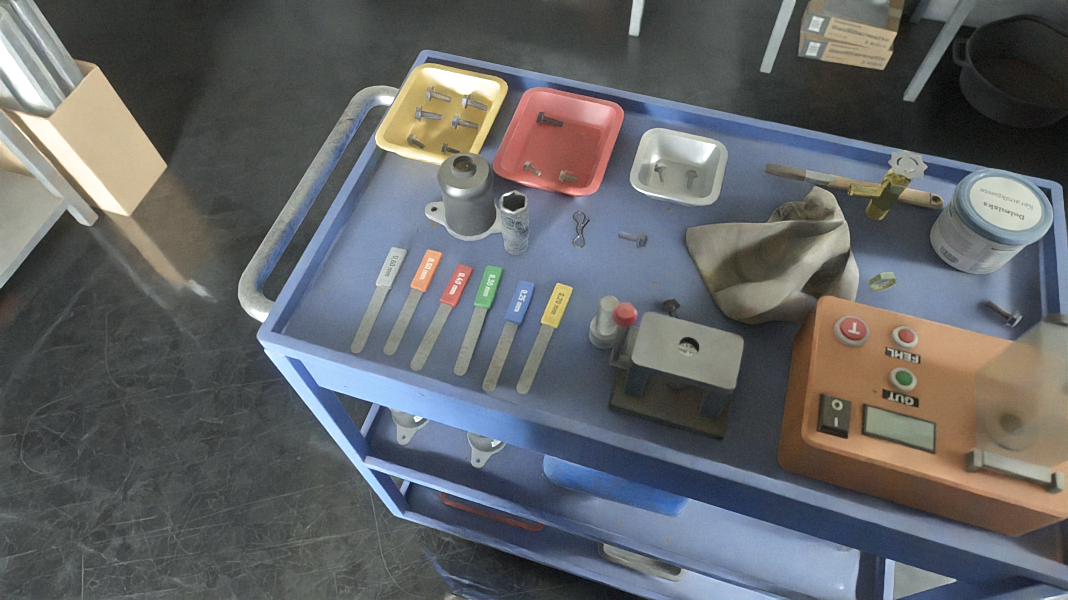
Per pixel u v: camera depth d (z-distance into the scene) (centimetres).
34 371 165.8
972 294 71.9
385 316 71.4
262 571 142.3
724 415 64.1
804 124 203.4
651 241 75.8
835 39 211.5
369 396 76.3
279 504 149.1
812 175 78.8
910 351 60.4
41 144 169.0
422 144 82.1
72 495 150.7
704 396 62.8
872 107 206.5
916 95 205.2
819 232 71.6
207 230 186.4
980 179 70.3
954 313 70.8
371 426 103.4
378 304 71.8
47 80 157.0
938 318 70.5
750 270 73.4
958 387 58.7
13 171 187.6
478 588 140.1
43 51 156.3
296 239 184.6
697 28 225.3
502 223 71.1
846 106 206.8
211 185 194.3
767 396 66.5
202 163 198.5
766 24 225.9
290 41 224.5
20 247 169.6
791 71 214.7
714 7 230.5
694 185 79.4
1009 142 198.9
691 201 74.7
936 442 56.3
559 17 228.9
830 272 72.4
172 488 151.2
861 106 206.8
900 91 209.7
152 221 188.2
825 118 204.5
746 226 71.5
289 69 217.8
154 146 202.0
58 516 148.4
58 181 174.1
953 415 57.4
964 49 218.8
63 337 170.4
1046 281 72.2
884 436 56.3
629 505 98.6
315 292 73.0
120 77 216.9
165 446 156.0
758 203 78.2
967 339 60.9
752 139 83.0
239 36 226.0
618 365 65.3
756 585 91.2
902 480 56.7
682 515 98.1
